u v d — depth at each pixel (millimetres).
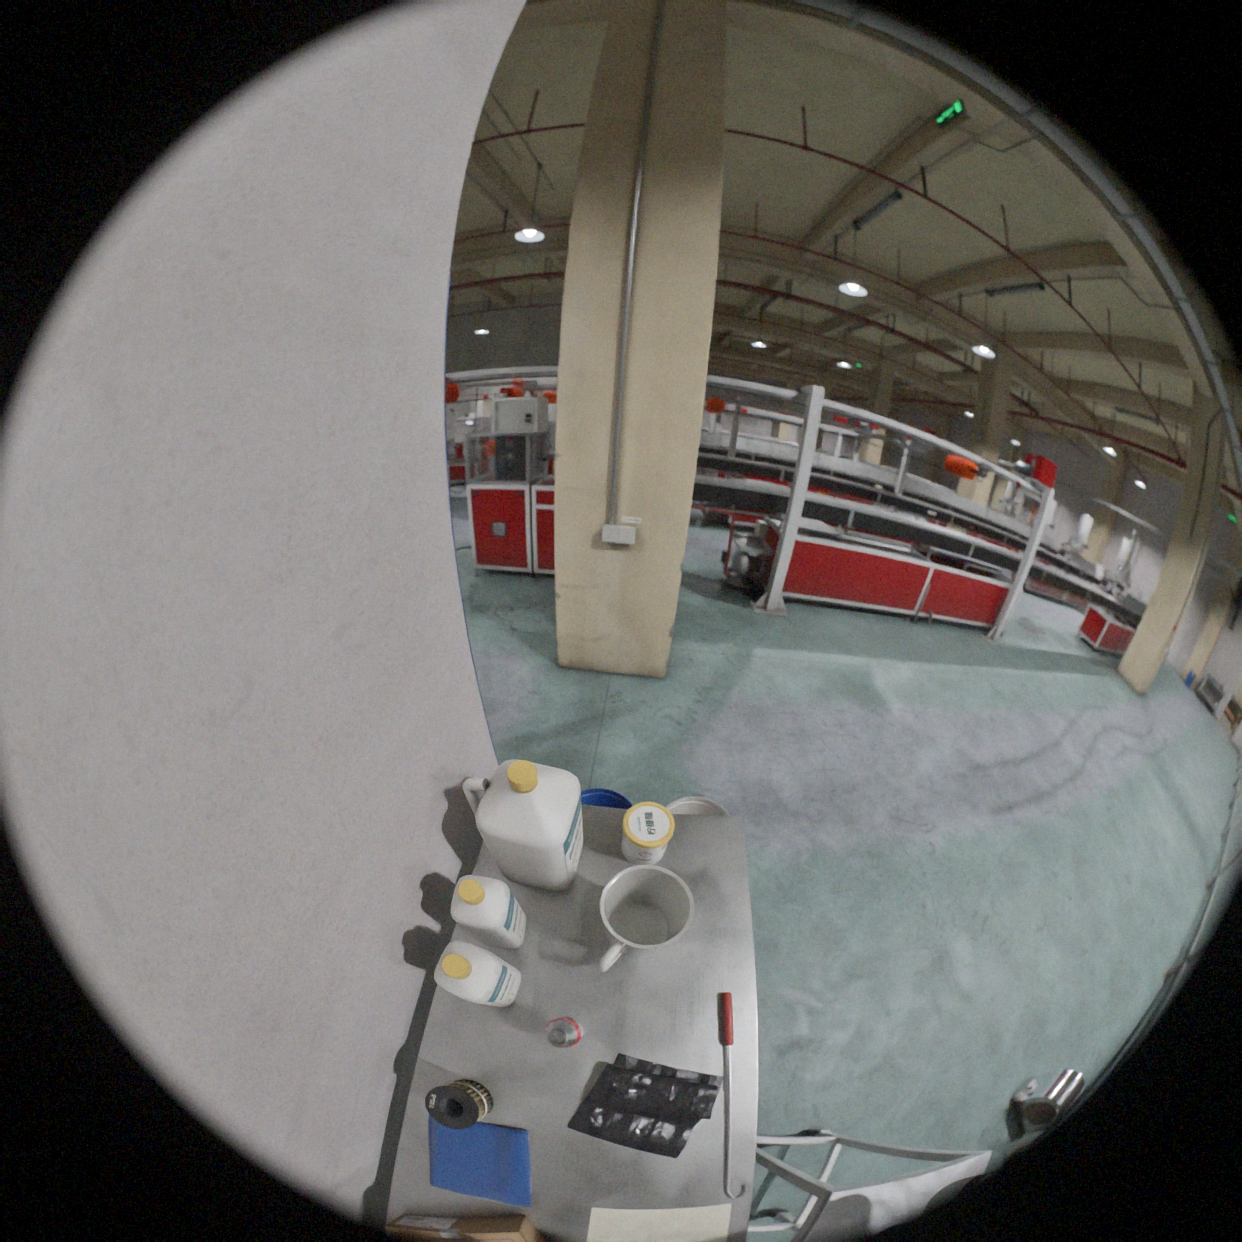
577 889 595
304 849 249
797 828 1542
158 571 113
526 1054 306
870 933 1026
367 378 293
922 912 1045
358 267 203
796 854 1420
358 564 356
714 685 2450
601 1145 164
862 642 3049
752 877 1335
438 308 365
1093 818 1068
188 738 138
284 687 253
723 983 439
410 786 483
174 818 106
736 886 611
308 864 249
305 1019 140
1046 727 1985
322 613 305
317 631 299
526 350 12207
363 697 381
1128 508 5137
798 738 2061
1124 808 961
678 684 2437
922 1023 580
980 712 2226
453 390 3135
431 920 491
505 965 361
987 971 650
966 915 951
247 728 203
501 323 11570
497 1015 360
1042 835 1162
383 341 294
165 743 115
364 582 371
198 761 144
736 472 5273
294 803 250
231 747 182
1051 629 3886
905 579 3248
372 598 389
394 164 142
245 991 93
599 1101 239
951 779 1702
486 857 626
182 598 138
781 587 3246
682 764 1881
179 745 128
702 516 6064
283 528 237
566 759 1855
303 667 280
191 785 132
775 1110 434
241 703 199
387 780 424
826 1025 714
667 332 1431
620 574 2111
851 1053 576
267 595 228
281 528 235
